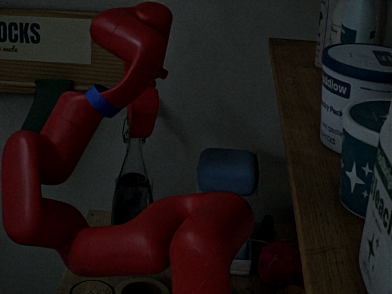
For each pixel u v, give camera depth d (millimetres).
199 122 1773
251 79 1723
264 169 1813
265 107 1749
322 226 797
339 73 947
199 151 1803
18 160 1178
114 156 1820
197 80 1731
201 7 1661
